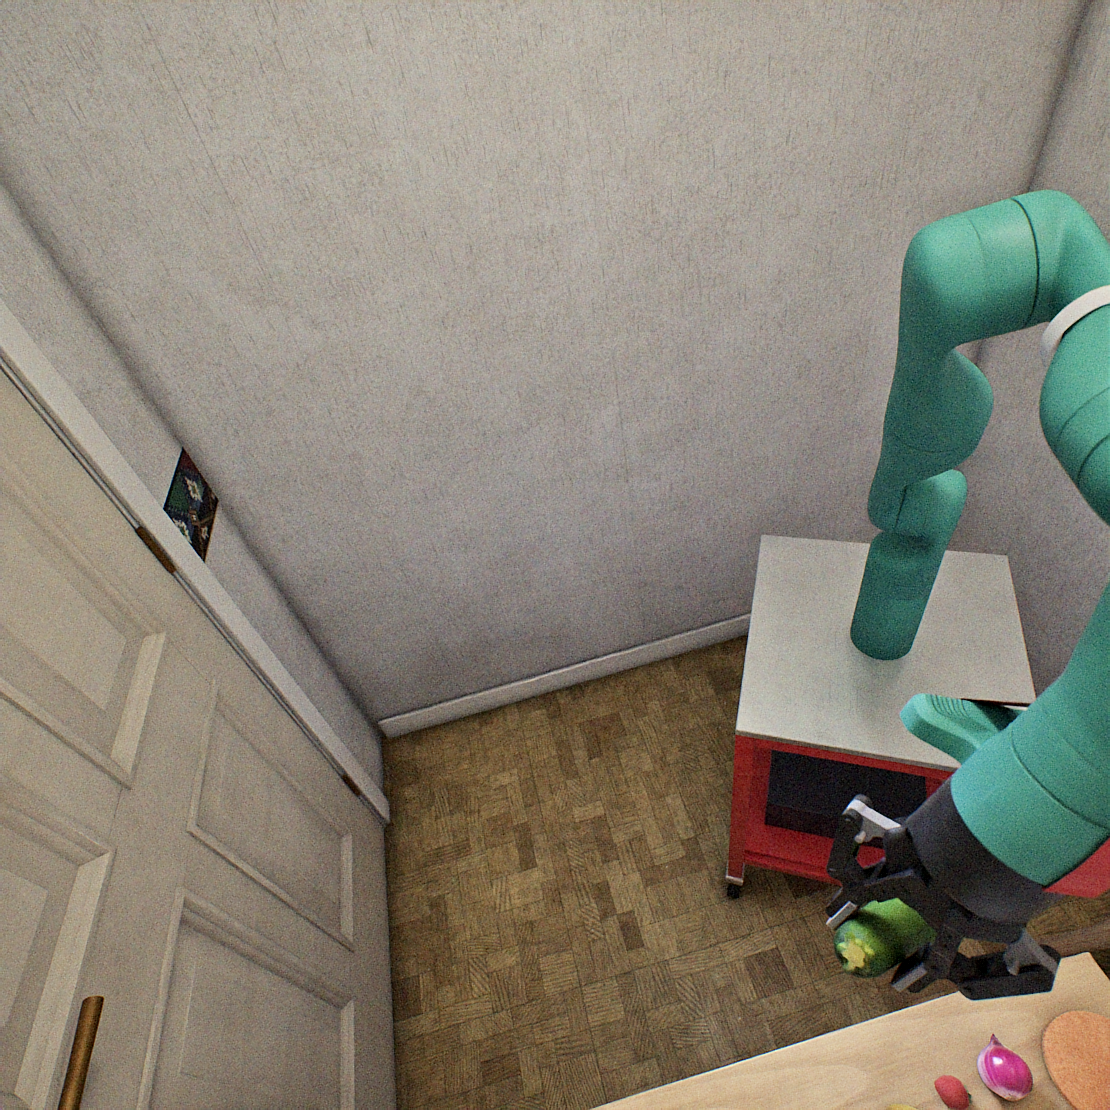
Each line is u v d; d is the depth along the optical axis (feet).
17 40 2.604
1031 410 4.417
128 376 3.490
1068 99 3.597
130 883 2.482
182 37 2.704
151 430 3.575
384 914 5.023
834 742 3.107
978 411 1.998
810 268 4.014
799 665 3.424
